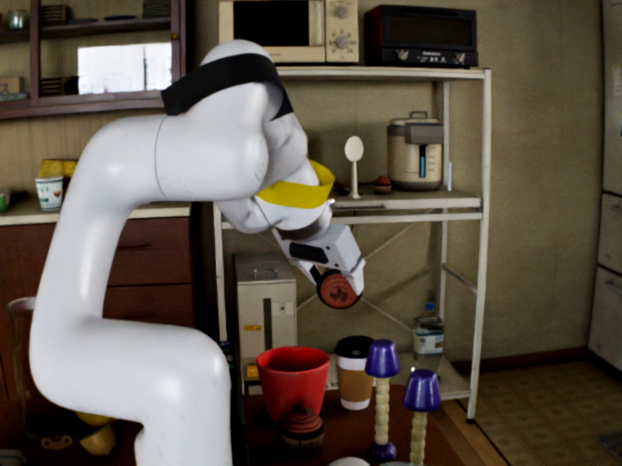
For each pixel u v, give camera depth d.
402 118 2.273
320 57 1.991
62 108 2.028
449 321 2.712
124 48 2.287
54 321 0.491
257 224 0.785
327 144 2.483
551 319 2.784
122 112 2.338
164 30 2.293
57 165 2.174
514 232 2.667
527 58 2.512
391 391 1.052
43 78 2.147
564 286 2.758
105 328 0.488
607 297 2.631
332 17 1.967
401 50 2.013
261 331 2.141
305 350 0.998
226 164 0.536
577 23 2.507
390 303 2.657
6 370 2.048
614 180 2.537
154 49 2.304
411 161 2.253
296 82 2.416
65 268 0.515
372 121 2.486
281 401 0.922
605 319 2.648
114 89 2.117
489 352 2.773
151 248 2.030
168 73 2.185
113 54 2.286
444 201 2.115
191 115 0.554
